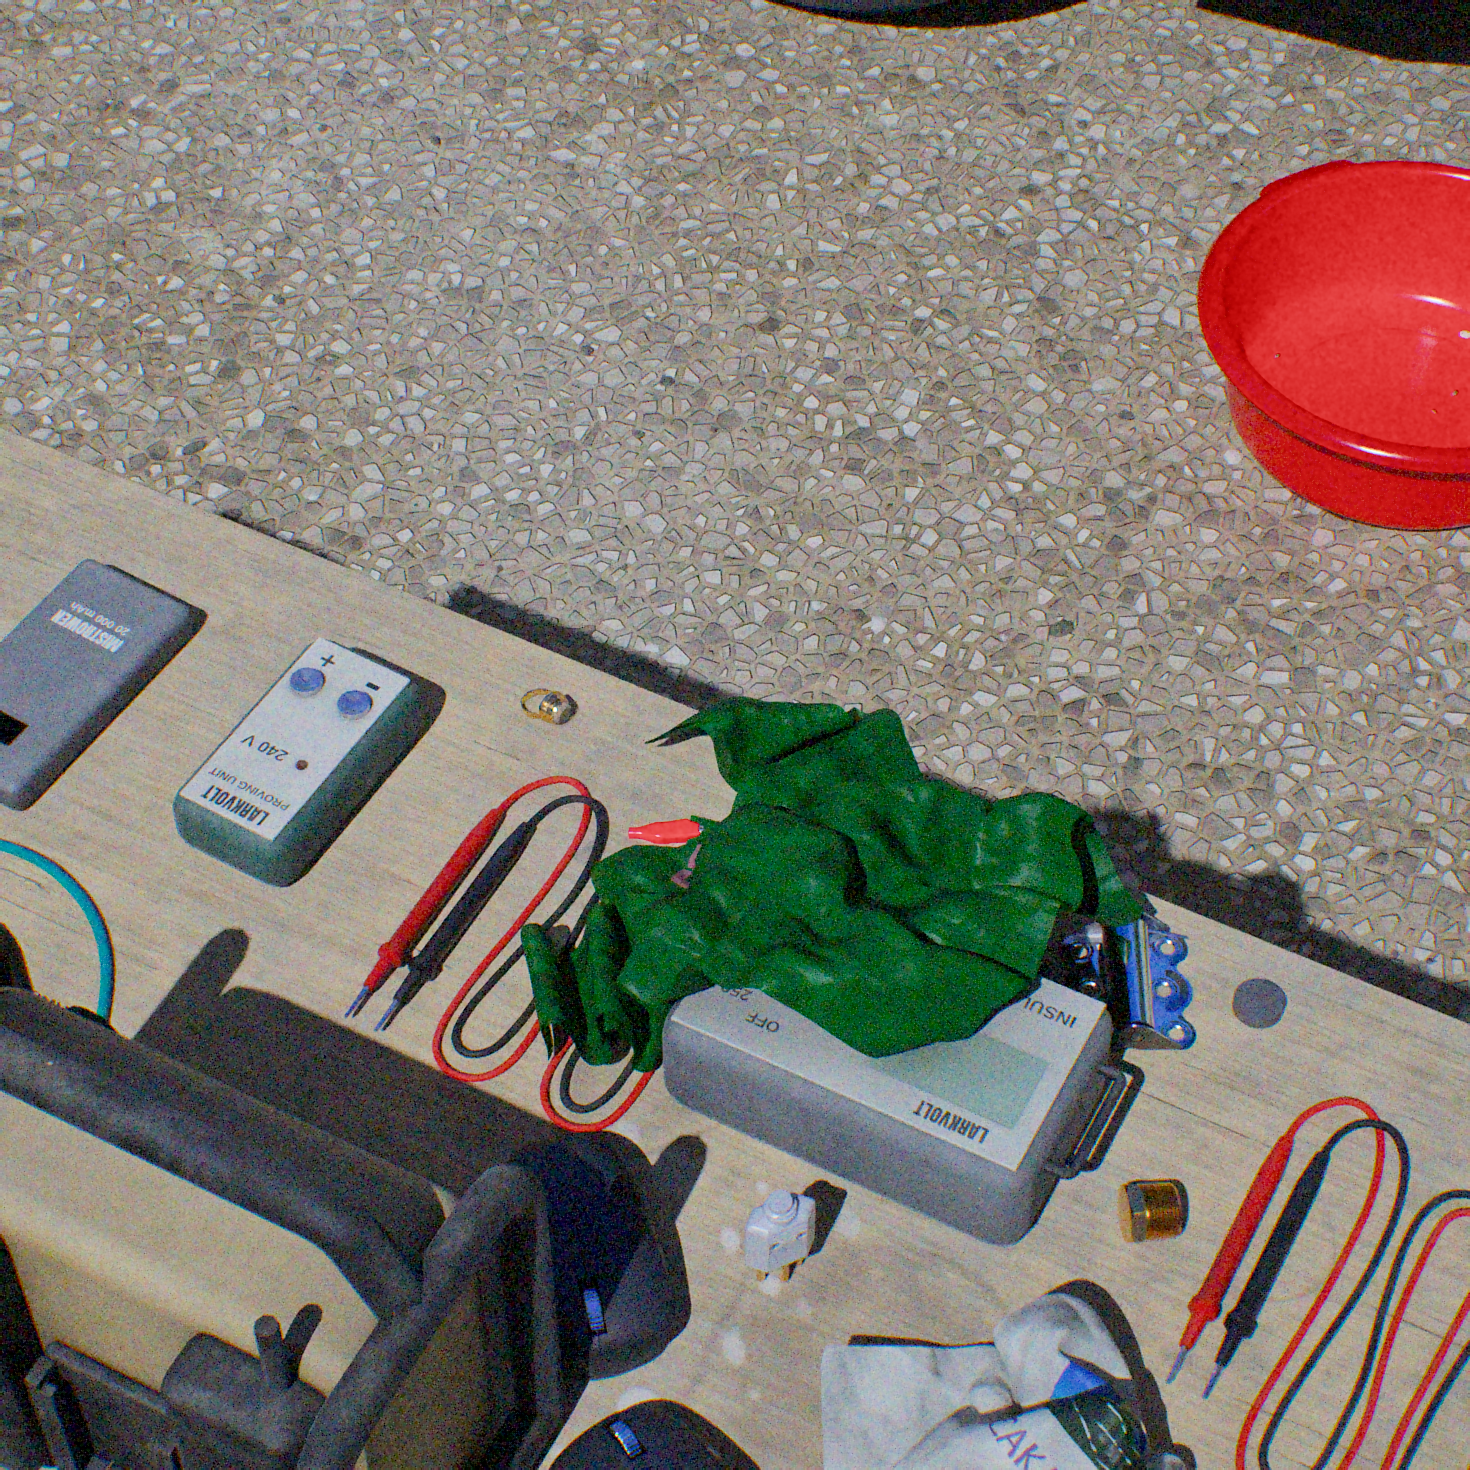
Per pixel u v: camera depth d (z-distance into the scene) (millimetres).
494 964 1596
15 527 1790
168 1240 1268
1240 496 2890
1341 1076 1547
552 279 3085
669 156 3198
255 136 3226
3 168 3200
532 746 1685
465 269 3096
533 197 3161
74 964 1599
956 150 3198
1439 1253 1484
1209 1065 1552
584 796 1653
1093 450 2930
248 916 1616
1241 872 2621
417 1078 1553
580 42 3314
